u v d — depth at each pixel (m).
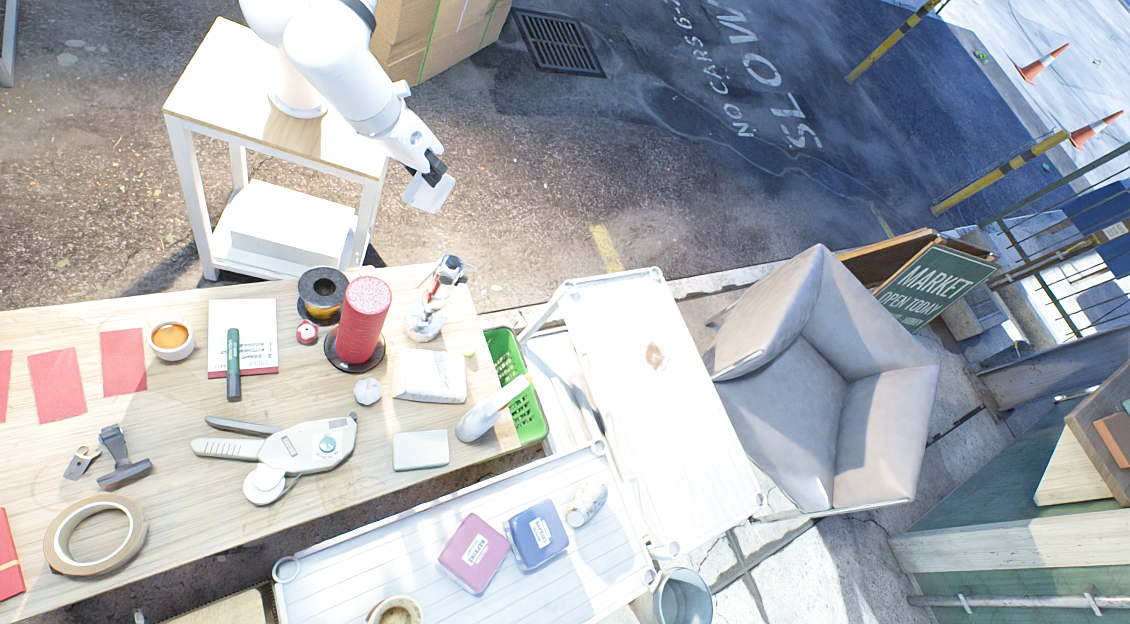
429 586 1.168
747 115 3.719
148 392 0.866
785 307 1.776
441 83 2.496
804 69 4.531
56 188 1.581
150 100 1.827
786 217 3.370
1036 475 2.600
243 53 1.212
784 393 1.921
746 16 4.458
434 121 2.374
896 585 2.429
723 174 3.255
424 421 1.049
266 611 1.374
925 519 2.614
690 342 1.754
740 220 3.124
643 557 1.427
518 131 2.593
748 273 2.938
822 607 2.188
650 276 1.814
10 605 0.699
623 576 1.379
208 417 0.865
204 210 1.377
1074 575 1.956
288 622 1.023
